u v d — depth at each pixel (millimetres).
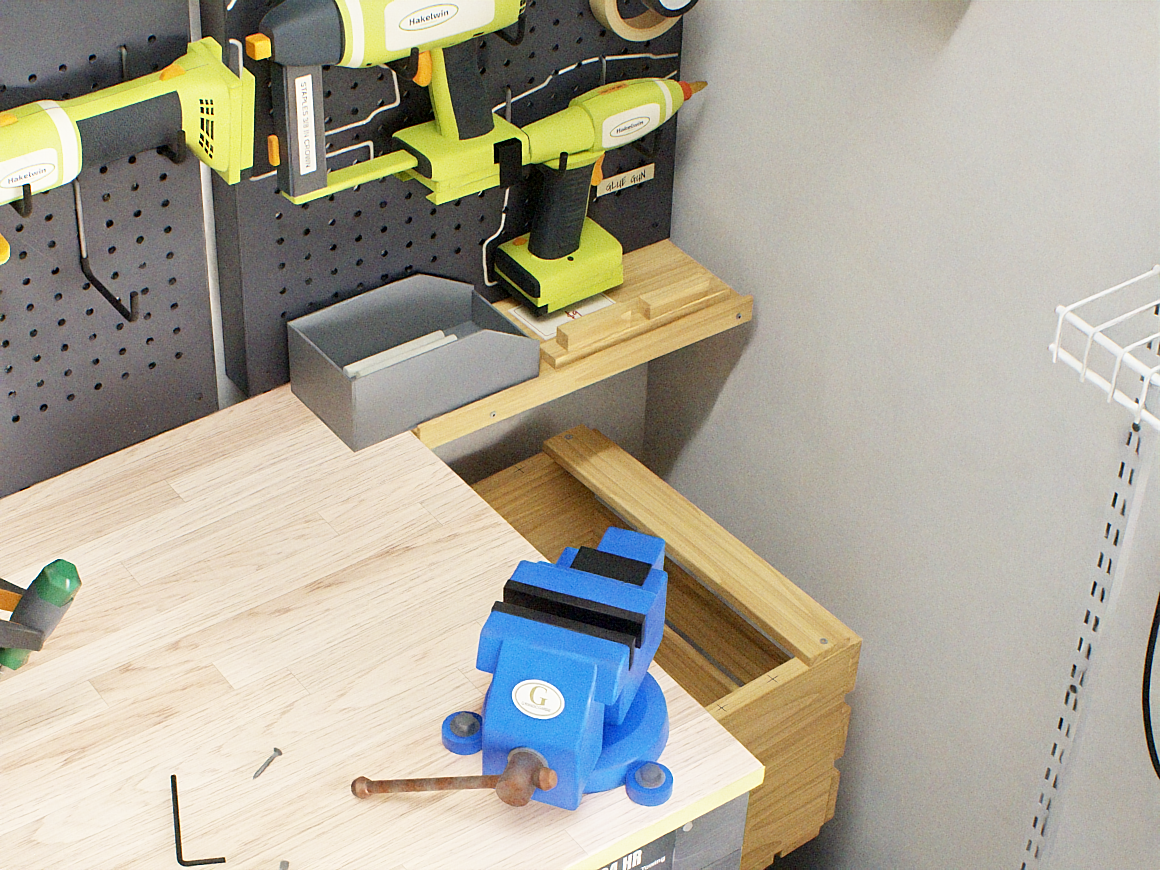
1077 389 1811
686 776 1693
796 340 2117
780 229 2066
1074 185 1713
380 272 2010
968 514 2003
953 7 1741
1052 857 2098
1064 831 2066
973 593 2044
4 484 1912
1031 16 1671
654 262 2142
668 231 2186
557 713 1592
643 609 1615
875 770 2300
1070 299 1773
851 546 2179
